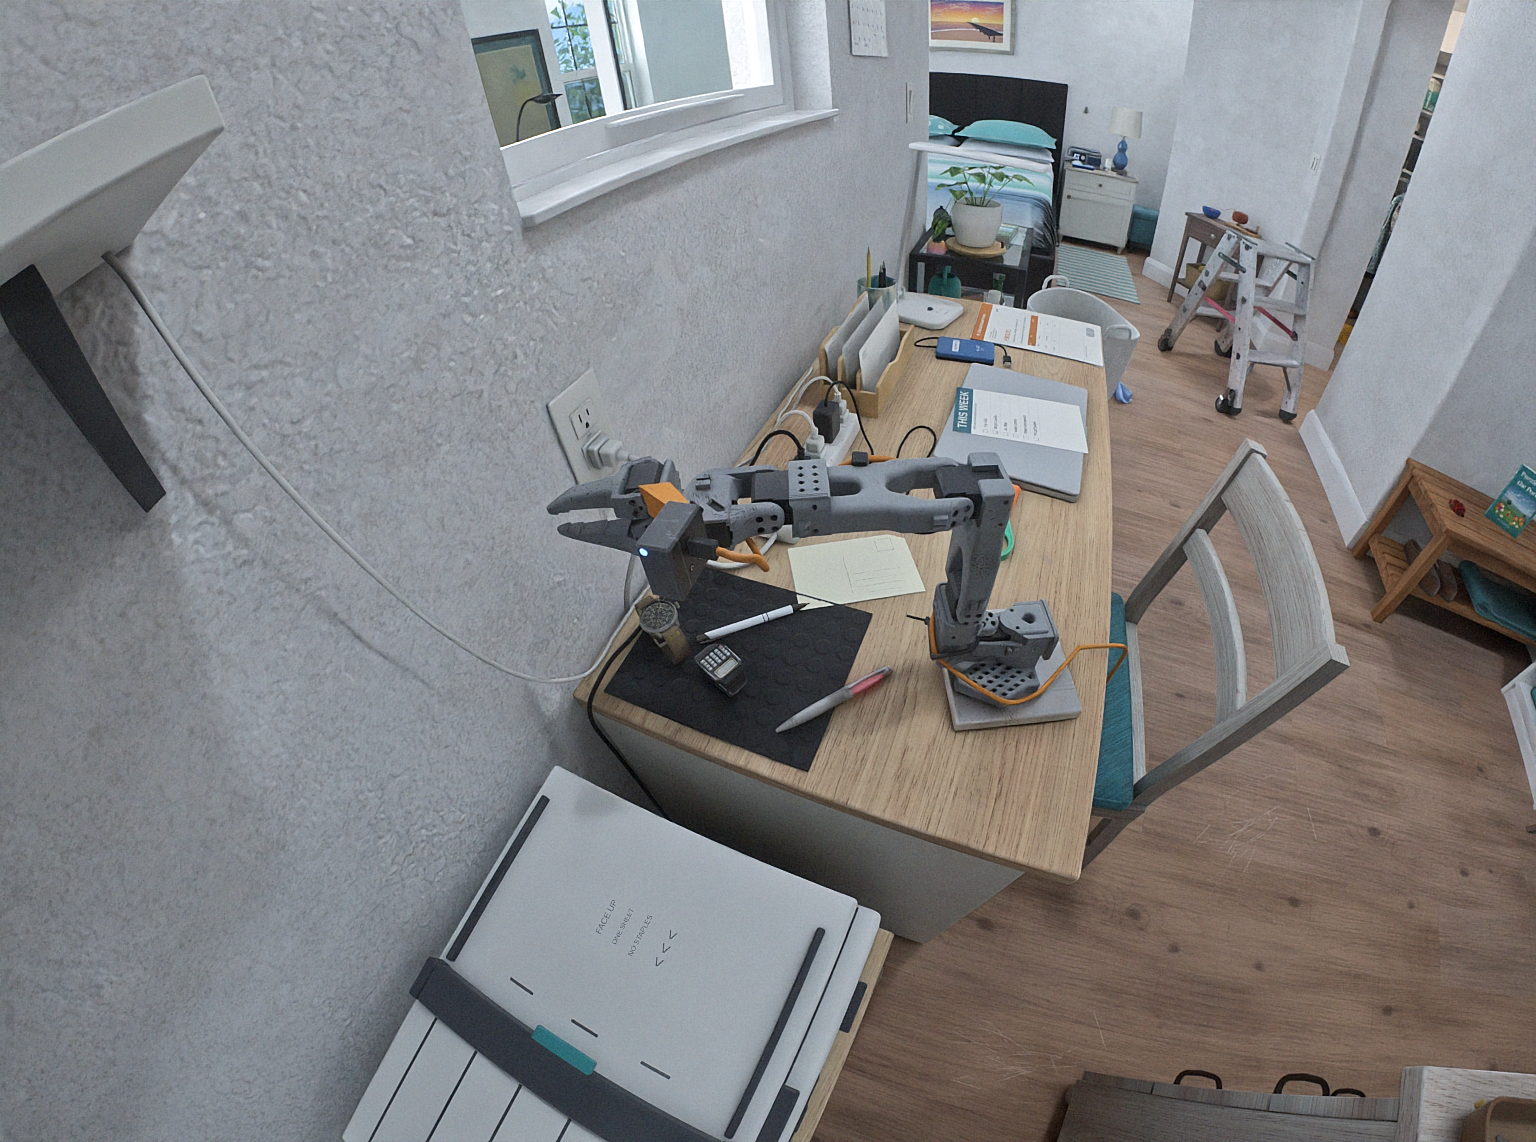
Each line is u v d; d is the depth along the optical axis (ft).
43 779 0.495
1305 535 1.773
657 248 1.803
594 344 1.691
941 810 1.620
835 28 2.349
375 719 1.279
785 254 2.720
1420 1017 2.043
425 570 1.341
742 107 2.326
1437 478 3.601
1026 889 3.516
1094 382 3.036
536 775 2.002
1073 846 1.486
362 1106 1.068
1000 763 1.688
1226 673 2.109
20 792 0.450
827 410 2.500
